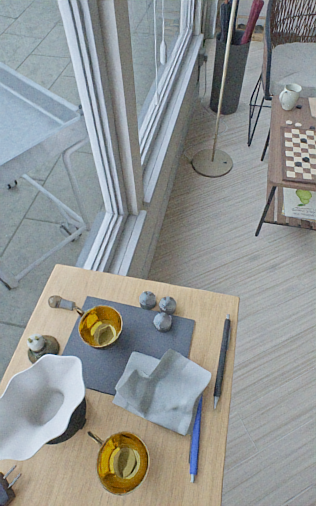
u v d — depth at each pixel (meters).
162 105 1.568
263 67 1.945
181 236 1.785
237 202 1.922
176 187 1.997
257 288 1.600
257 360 1.404
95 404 0.482
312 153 1.501
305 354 1.417
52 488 0.426
